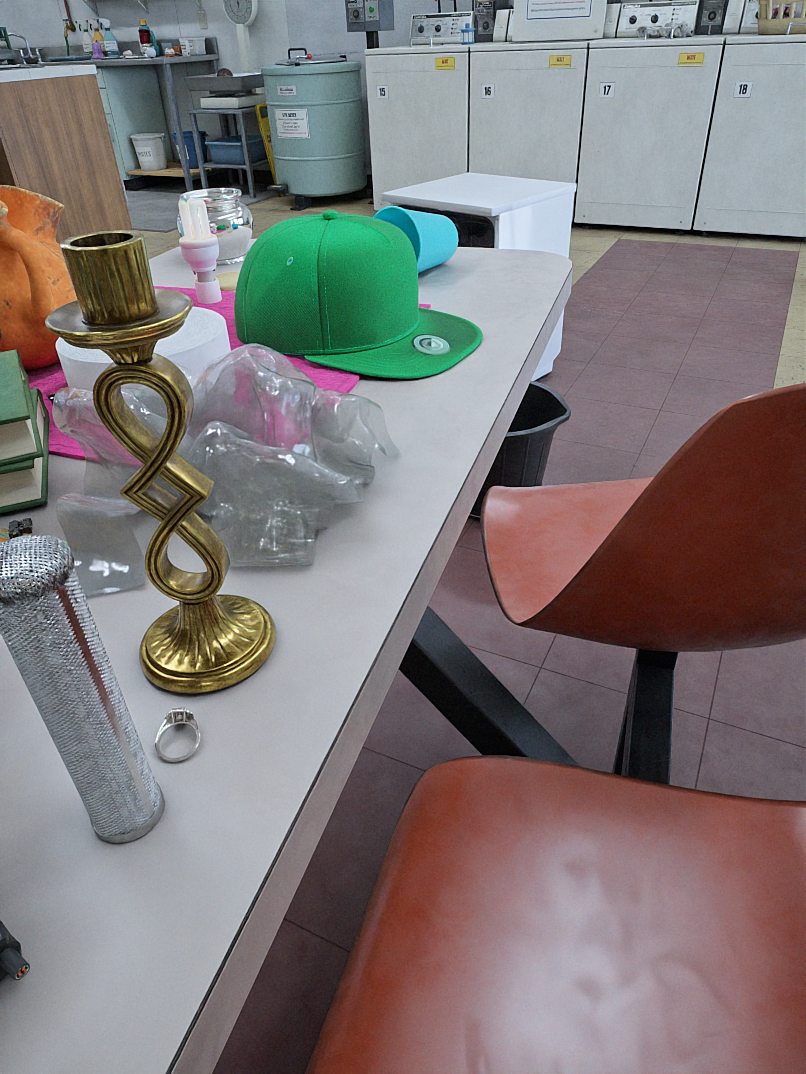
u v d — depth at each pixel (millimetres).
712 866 581
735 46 3492
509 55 3934
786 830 585
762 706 1288
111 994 251
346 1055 479
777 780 1163
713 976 528
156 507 335
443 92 4182
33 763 334
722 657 1390
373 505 503
